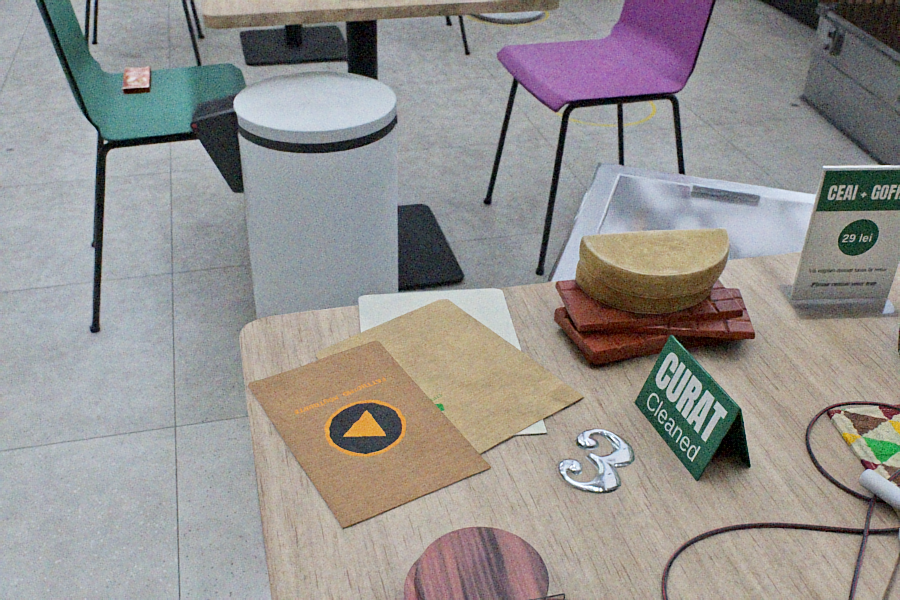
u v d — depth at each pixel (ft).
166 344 6.902
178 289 7.525
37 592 4.996
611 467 2.396
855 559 2.169
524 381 2.692
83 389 6.443
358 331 2.895
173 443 6.010
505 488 2.344
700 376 2.412
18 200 8.746
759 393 2.682
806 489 2.360
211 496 5.628
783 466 2.429
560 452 2.458
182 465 5.844
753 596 2.076
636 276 2.696
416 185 9.171
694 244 2.792
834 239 2.952
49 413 6.223
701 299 2.848
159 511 5.515
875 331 2.956
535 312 3.004
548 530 2.229
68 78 6.091
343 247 5.851
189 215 8.565
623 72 7.723
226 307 7.325
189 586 5.062
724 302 2.868
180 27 13.203
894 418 2.580
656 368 2.568
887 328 2.972
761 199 5.673
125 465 5.830
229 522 5.458
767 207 5.587
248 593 5.034
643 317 2.790
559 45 8.167
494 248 8.181
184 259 7.915
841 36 10.429
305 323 2.925
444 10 5.931
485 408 2.589
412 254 7.962
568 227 8.529
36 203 8.703
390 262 6.227
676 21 7.606
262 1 5.856
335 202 5.663
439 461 2.407
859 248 2.979
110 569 5.143
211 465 5.851
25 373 6.574
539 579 2.014
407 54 12.408
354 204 5.727
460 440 2.471
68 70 6.115
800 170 9.673
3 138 9.920
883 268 3.029
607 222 5.381
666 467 2.419
